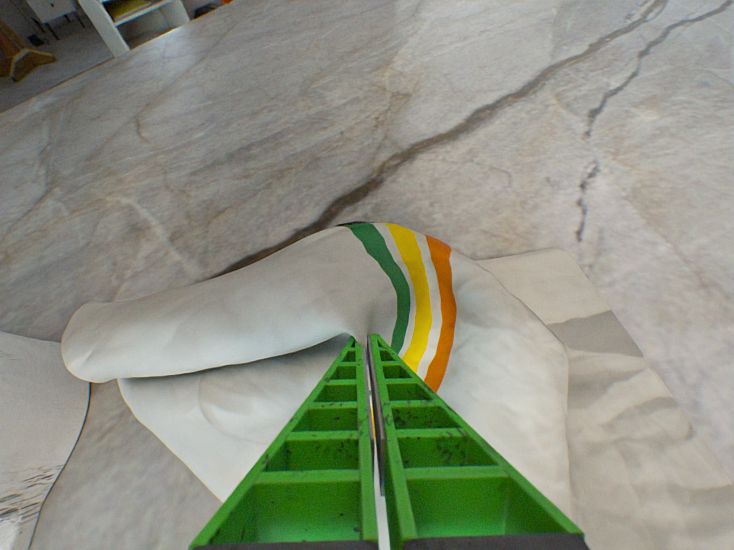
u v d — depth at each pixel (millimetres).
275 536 72
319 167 356
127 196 377
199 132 433
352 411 95
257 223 321
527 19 476
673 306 219
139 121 475
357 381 109
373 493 66
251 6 686
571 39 427
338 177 342
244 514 67
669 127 312
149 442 219
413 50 474
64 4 3595
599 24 438
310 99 439
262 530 72
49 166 441
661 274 233
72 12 3679
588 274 241
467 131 353
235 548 55
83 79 596
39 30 3938
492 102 376
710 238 243
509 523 72
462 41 467
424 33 499
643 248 246
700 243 241
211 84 508
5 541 190
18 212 391
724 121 306
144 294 292
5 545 189
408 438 83
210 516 191
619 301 226
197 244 317
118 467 213
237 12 678
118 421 231
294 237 304
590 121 333
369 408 96
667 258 239
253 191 349
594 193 281
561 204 280
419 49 473
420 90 412
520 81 391
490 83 398
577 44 418
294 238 303
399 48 483
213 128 434
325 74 472
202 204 350
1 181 437
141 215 354
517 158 319
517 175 306
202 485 201
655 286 228
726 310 213
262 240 308
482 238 272
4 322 298
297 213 321
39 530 200
